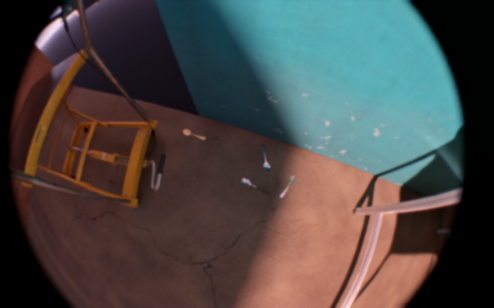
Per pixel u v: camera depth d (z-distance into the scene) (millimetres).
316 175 769
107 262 594
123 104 970
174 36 405
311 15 236
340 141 620
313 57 338
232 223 703
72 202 713
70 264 531
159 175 560
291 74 423
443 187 410
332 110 482
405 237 573
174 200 742
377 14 149
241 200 740
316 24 251
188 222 705
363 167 727
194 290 577
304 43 312
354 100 395
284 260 629
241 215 715
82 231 648
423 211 608
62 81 245
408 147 410
